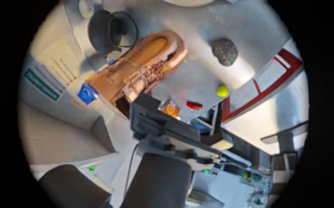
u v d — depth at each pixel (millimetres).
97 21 93
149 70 98
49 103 165
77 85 277
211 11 75
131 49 94
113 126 659
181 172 51
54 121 183
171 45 112
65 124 250
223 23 81
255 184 645
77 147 209
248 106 169
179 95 302
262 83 581
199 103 278
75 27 127
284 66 179
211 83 192
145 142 51
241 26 67
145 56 93
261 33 52
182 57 147
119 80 73
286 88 59
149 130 52
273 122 119
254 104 146
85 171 419
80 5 70
